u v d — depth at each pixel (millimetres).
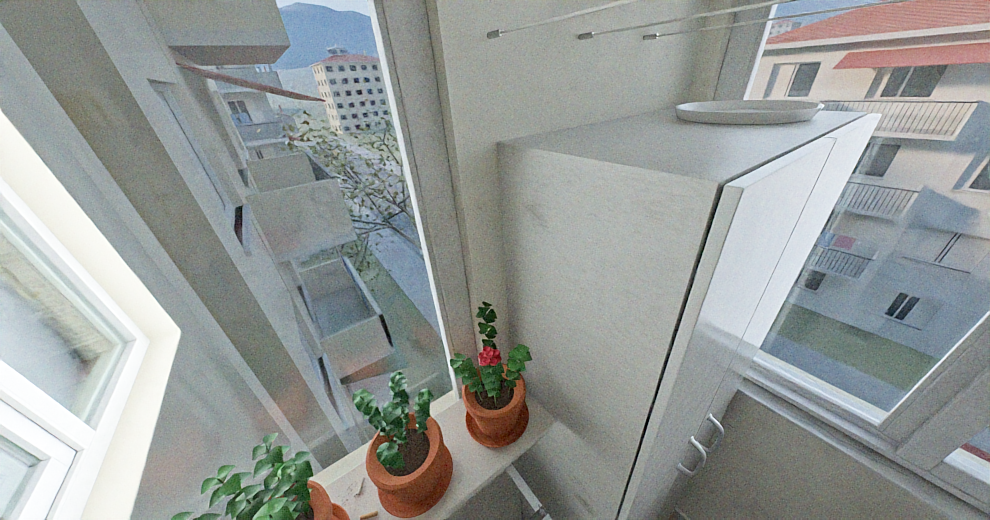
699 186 300
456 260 626
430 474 526
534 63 524
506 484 1121
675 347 390
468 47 450
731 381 790
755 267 429
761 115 518
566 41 544
